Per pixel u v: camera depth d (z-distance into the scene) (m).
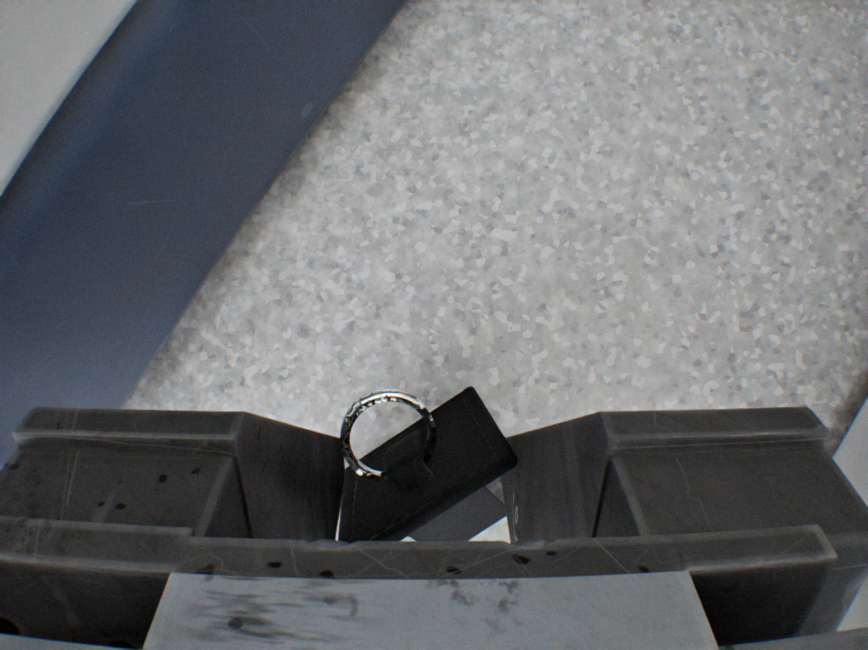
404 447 0.154
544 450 0.104
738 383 0.179
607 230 0.187
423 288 0.190
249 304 0.195
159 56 0.108
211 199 0.151
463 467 0.142
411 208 0.193
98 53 0.101
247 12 0.121
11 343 0.116
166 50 0.109
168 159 0.128
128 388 0.168
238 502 0.069
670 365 0.181
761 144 0.184
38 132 0.095
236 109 0.138
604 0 0.193
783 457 0.067
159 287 0.153
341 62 0.164
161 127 0.120
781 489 0.062
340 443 0.149
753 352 0.179
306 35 0.143
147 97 0.111
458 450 0.151
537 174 0.190
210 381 0.194
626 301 0.184
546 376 0.184
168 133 0.123
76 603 0.051
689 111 0.187
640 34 0.191
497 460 0.135
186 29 0.109
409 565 0.050
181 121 0.124
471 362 0.187
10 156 0.092
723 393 0.179
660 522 0.059
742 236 0.183
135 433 0.067
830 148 0.182
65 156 0.104
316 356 0.191
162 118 0.118
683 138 0.187
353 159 0.196
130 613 0.051
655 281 0.184
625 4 0.193
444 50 0.197
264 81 0.140
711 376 0.180
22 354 0.121
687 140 0.187
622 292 0.185
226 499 0.064
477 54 0.195
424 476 0.145
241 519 0.070
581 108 0.191
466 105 0.194
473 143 0.193
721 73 0.188
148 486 0.063
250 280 0.195
